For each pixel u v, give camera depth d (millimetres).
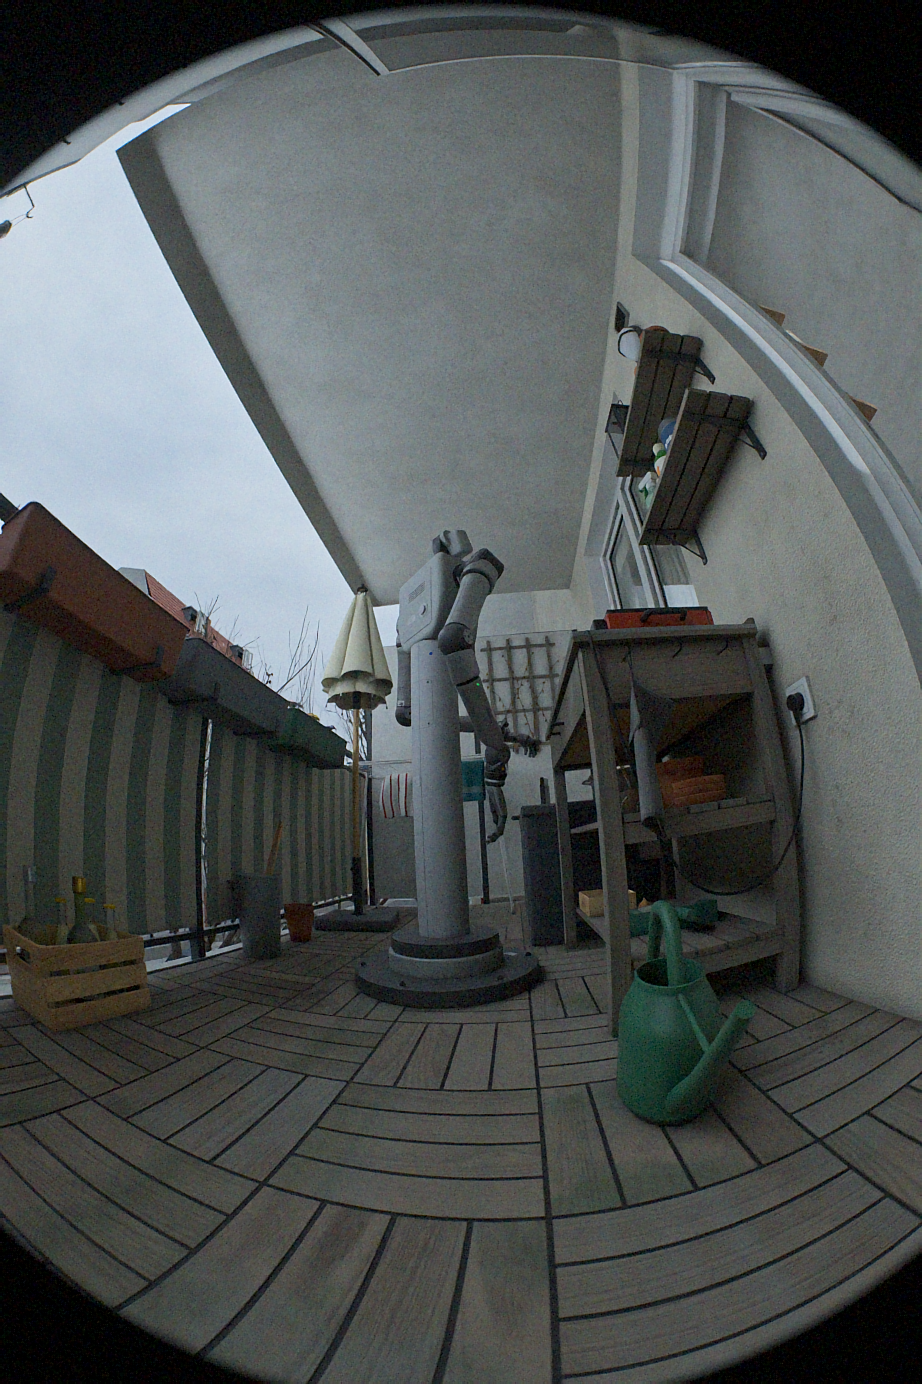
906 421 1330
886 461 469
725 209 655
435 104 358
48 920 572
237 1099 400
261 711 1425
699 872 1277
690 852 1362
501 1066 583
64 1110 193
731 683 828
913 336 772
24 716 606
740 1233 115
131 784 959
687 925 864
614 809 772
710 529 1036
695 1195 194
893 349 931
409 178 692
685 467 897
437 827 1210
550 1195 249
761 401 642
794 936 651
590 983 986
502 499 2495
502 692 3228
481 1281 127
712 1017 385
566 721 1145
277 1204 203
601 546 2672
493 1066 589
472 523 2699
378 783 3107
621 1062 431
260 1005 815
